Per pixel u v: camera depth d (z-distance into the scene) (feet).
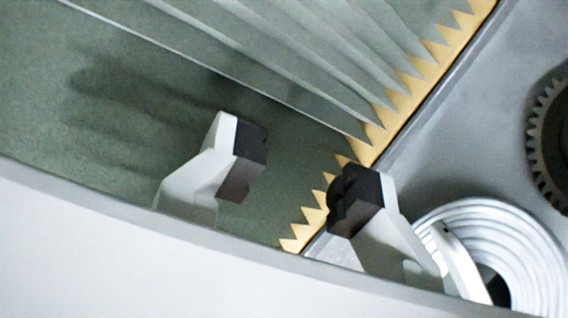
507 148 1.341
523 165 1.306
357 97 1.441
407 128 1.452
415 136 1.506
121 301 0.257
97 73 0.817
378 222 0.464
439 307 0.365
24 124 0.769
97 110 0.860
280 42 1.115
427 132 1.489
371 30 1.145
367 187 0.471
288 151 1.285
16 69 0.648
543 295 1.048
